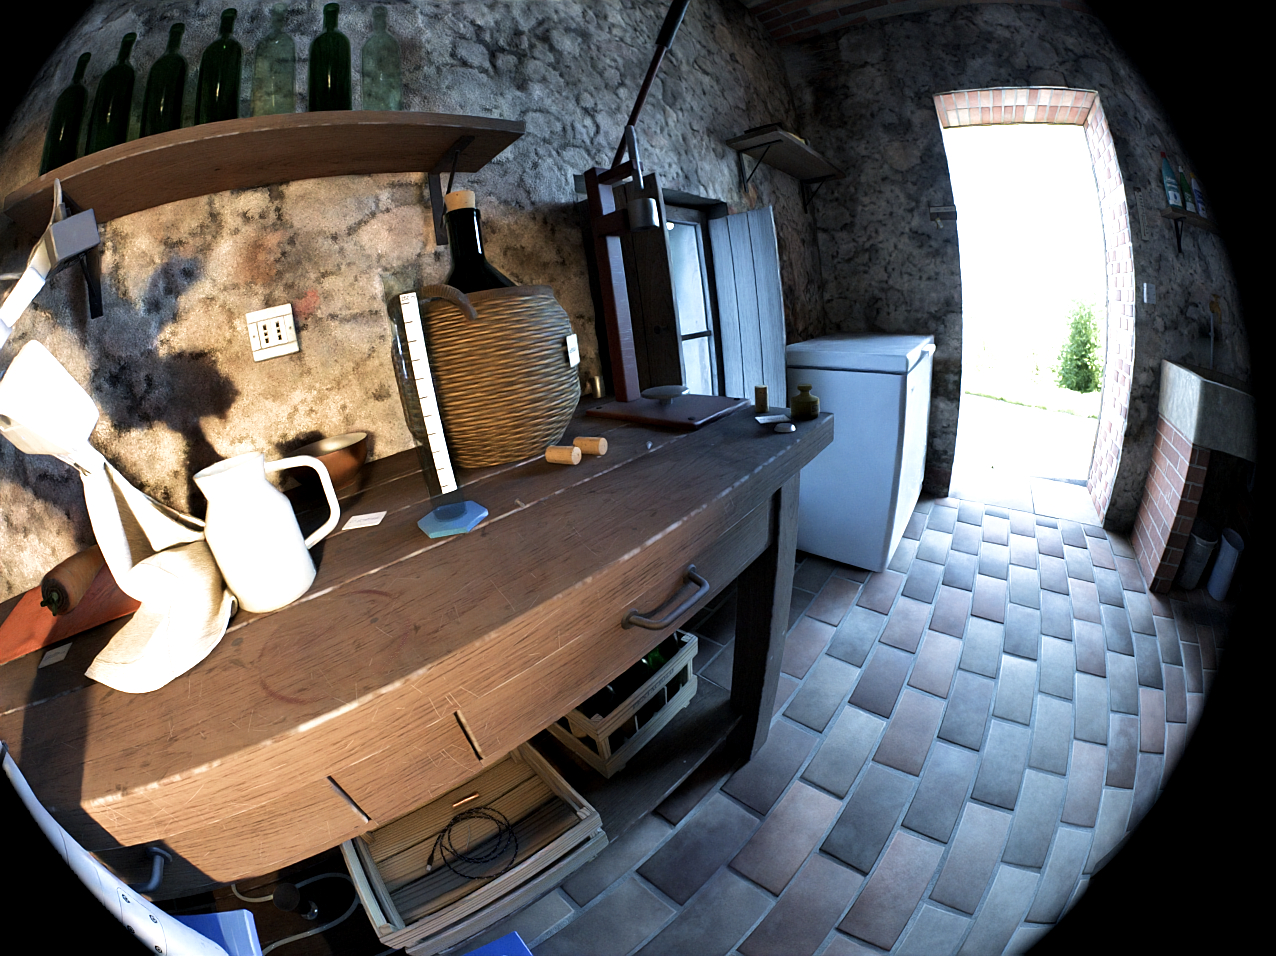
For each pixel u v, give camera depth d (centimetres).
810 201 187.7
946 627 103.7
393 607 30.2
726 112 132.8
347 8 50.1
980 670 83.3
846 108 151.5
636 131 105.9
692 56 116.6
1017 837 35.7
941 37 97.1
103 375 40.9
